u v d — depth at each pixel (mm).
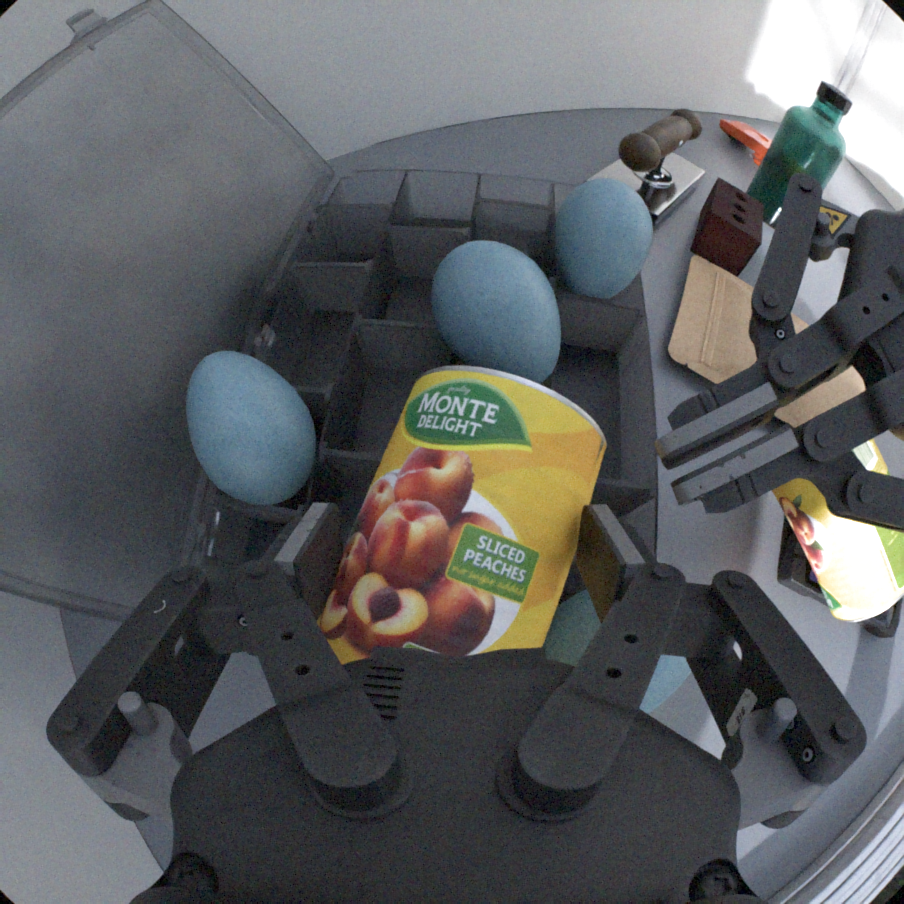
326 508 126
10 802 80
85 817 128
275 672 57
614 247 204
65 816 113
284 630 67
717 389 103
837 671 193
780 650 60
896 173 358
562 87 368
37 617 192
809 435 83
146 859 147
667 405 264
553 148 367
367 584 118
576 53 323
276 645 63
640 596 82
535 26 282
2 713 117
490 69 326
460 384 133
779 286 90
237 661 216
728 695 68
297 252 318
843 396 234
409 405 147
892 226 65
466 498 119
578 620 142
